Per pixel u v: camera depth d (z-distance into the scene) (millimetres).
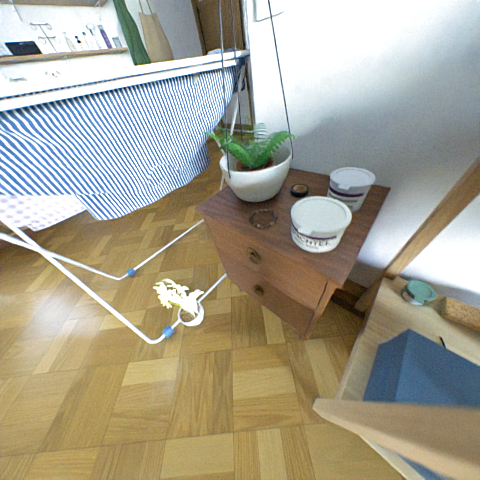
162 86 513
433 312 498
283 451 549
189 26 2326
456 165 380
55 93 335
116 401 697
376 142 444
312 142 547
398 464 331
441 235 477
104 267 1243
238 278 736
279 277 467
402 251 499
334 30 373
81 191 469
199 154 726
